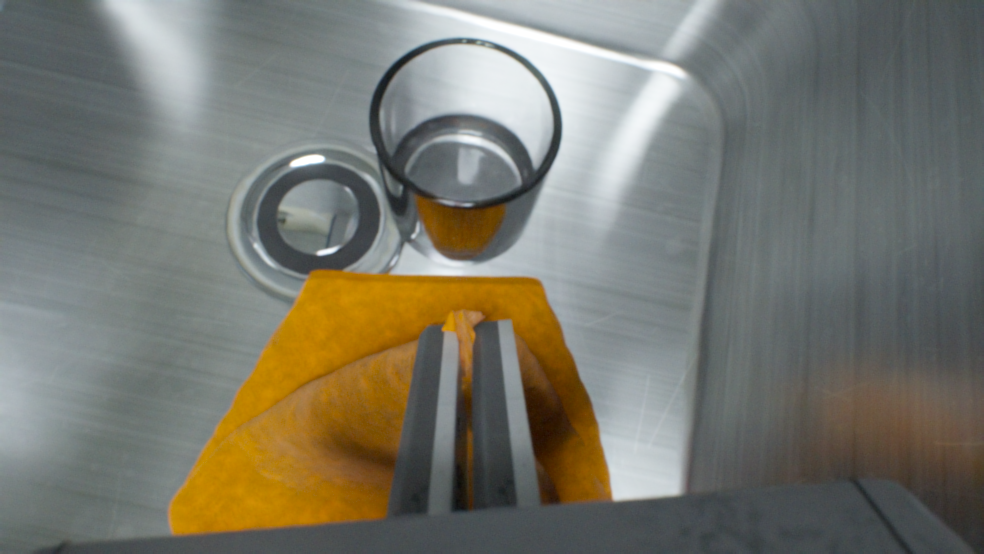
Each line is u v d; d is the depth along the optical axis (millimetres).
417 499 69
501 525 52
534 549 50
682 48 294
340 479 212
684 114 299
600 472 237
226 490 210
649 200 282
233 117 274
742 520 51
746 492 54
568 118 292
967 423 129
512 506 67
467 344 108
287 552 51
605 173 284
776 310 211
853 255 178
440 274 258
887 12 191
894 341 155
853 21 208
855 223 181
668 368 258
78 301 242
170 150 266
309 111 278
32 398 229
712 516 52
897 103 176
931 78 165
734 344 234
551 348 245
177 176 262
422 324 251
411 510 68
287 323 236
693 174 289
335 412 169
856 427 160
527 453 76
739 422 217
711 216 281
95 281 245
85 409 230
